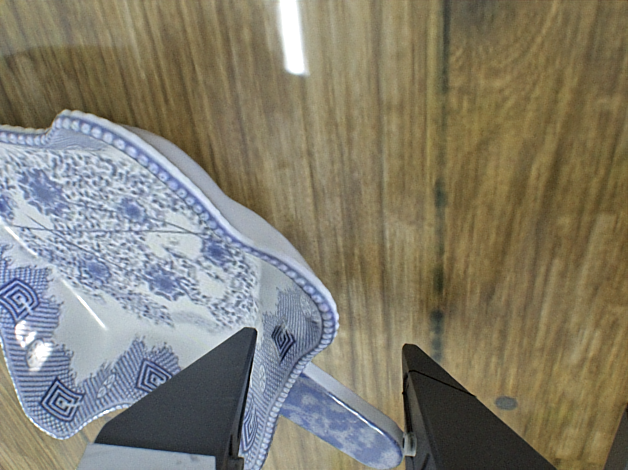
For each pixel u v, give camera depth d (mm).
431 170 130
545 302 144
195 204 110
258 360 160
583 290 139
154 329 184
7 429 288
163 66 133
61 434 182
